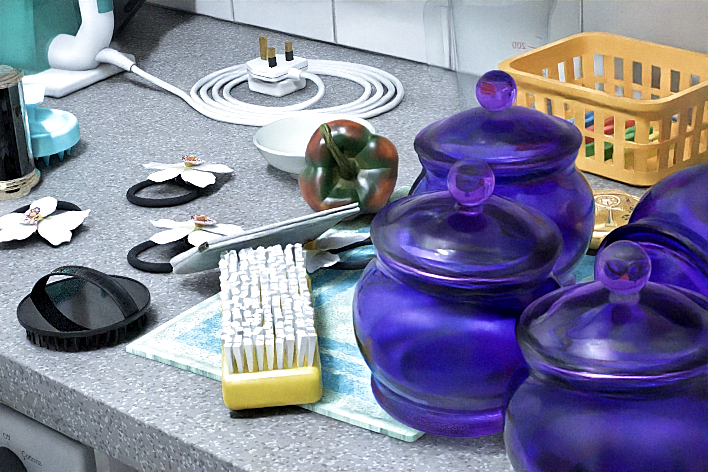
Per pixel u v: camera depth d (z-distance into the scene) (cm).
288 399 99.0
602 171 130.4
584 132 130.1
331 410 98.9
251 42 171.3
